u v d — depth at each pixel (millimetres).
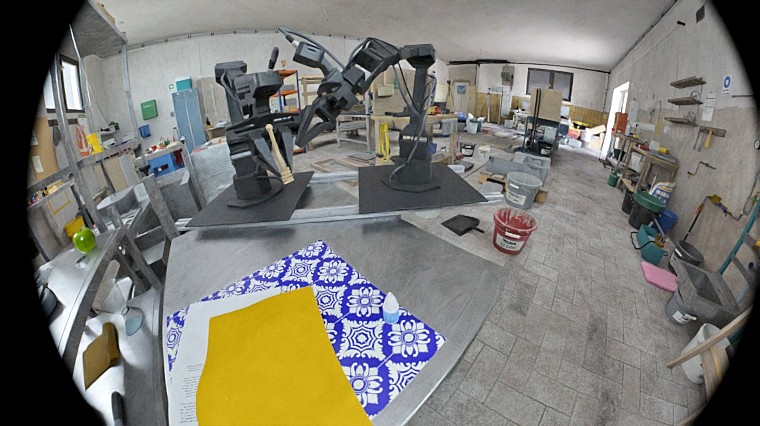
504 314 879
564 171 2932
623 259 1057
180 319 228
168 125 2994
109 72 1414
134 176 2180
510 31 4374
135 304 370
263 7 2723
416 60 590
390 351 248
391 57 367
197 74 3118
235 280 341
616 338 589
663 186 1266
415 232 516
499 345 736
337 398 183
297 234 498
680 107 1076
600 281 939
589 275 1003
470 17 3939
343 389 195
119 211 589
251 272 367
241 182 547
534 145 3577
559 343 676
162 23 1645
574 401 425
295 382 186
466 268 400
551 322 786
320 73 5574
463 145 3341
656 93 1681
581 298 868
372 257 433
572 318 774
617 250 1156
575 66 5765
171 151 1877
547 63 6525
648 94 1979
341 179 809
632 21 1623
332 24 4463
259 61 4142
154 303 411
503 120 8957
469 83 9886
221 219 482
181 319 229
